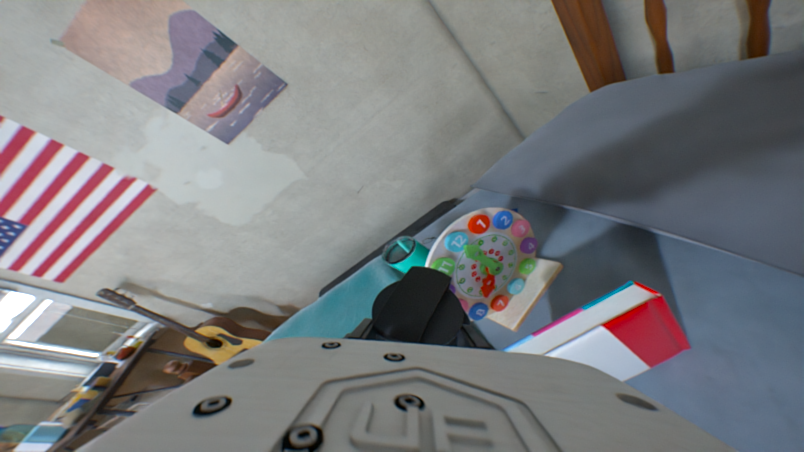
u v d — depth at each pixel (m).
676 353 0.297
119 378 1.234
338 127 1.191
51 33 0.841
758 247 0.271
